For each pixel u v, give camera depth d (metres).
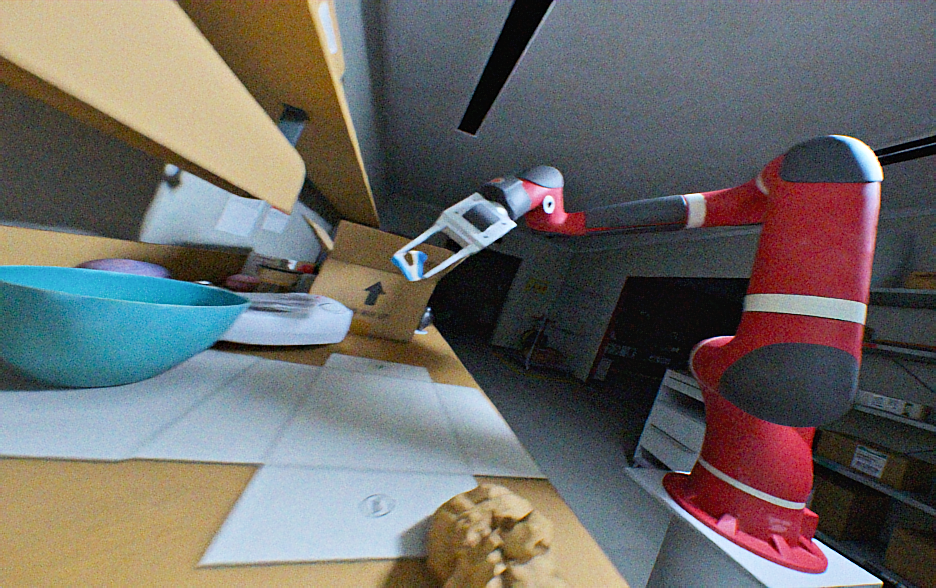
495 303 9.707
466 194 3.855
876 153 1.490
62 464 0.198
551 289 5.461
